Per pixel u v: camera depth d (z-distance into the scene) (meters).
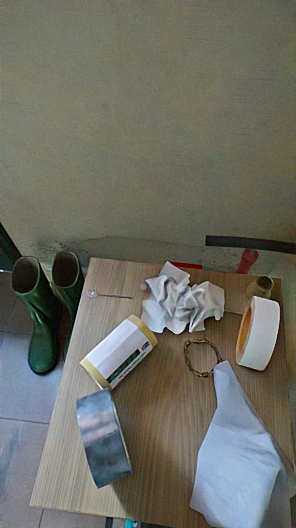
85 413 0.488
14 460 1.232
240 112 0.721
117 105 0.741
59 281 1.237
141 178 0.922
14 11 0.614
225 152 0.814
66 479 0.548
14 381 1.348
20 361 1.381
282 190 0.900
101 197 1.011
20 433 1.269
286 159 0.812
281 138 0.764
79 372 0.622
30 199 1.063
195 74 0.664
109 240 1.211
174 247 1.199
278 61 0.628
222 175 0.878
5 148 0.892
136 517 0.527
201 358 0.635
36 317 1.283
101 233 1.178
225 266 1.270
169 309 0.652
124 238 1.188
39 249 1.330
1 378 1.353
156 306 0.677
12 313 1.469
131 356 0.577
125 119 0.769
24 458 1.235
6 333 1.431
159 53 0.639
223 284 0.704
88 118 0.779
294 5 0.558
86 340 0.649
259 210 0.978
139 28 0.608
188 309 0.652
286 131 0.748
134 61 0.657
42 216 1.134
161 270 0.690
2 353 1.395
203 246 1.171
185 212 1.023
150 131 0.788
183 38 0.612
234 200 0.953
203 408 0.596
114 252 1.280
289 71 0.640
